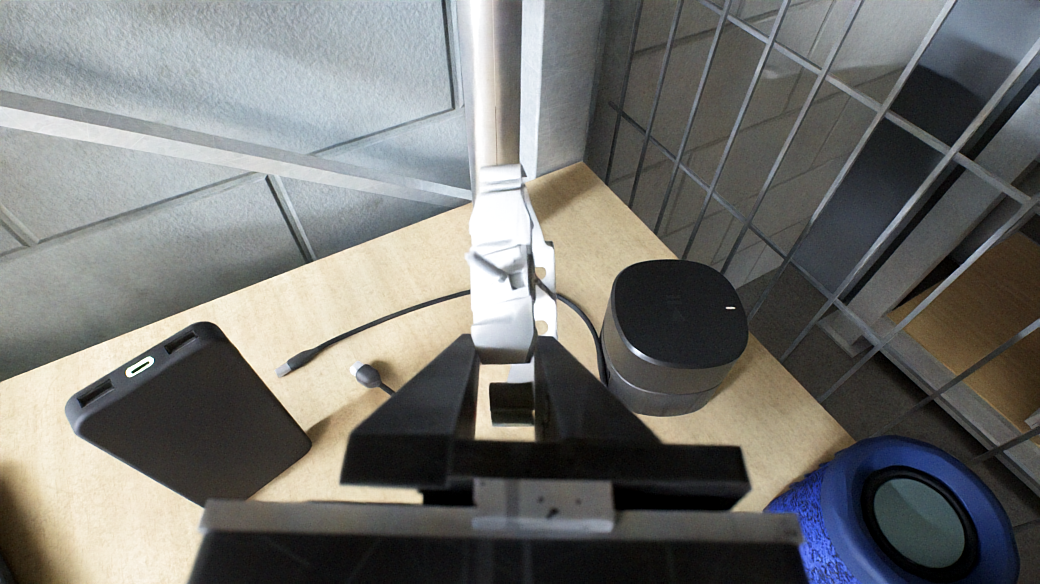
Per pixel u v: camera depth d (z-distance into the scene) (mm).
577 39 429
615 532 85
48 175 401
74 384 382
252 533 83
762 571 82
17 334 481
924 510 238
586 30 427
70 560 312
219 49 400
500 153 383
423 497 100
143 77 387
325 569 80
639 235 477
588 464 88
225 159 385
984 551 226
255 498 336
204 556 80
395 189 487
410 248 465
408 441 94
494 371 393
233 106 436
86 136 328
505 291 166
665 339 324
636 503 94
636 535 85
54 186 409
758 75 407
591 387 127
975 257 321
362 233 610
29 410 369
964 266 329
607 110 610
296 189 523
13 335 480
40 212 417
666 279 353
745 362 399
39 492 335
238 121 446
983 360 341
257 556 81
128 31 362
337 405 375
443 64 506
